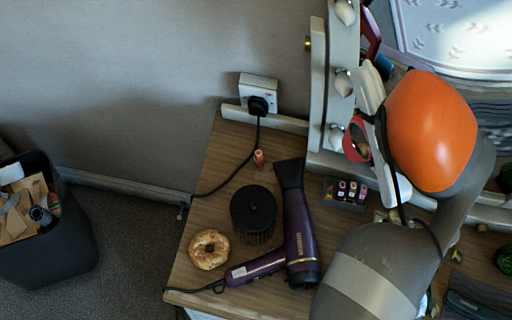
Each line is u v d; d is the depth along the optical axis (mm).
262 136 1122
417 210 877
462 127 318
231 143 1150
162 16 974
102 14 1051
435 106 322
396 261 362
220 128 1173
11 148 2087
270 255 992
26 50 1319
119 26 1069
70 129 1701
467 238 772
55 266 1861
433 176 355
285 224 987
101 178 1999
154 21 1001
